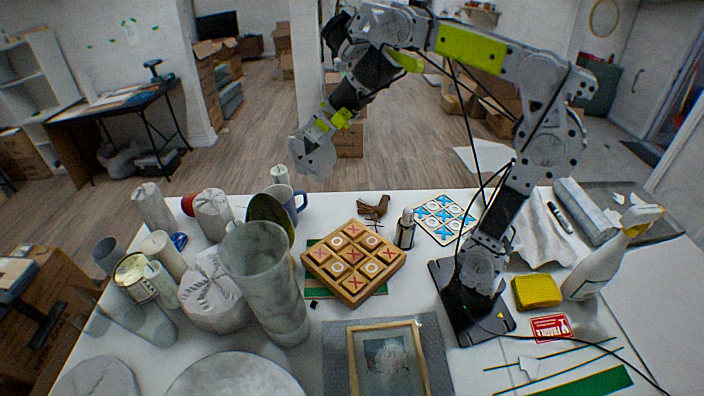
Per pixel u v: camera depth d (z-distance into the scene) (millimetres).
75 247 1455
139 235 650
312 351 455
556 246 620
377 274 540
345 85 415
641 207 353
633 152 2602
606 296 492
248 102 3370
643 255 570
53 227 1589
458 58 291
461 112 3007
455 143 2515
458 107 2963
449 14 6279
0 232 1494
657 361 357
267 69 4671
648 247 590
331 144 521
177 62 1964
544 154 276
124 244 1519
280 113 3036
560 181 744
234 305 444
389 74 395
